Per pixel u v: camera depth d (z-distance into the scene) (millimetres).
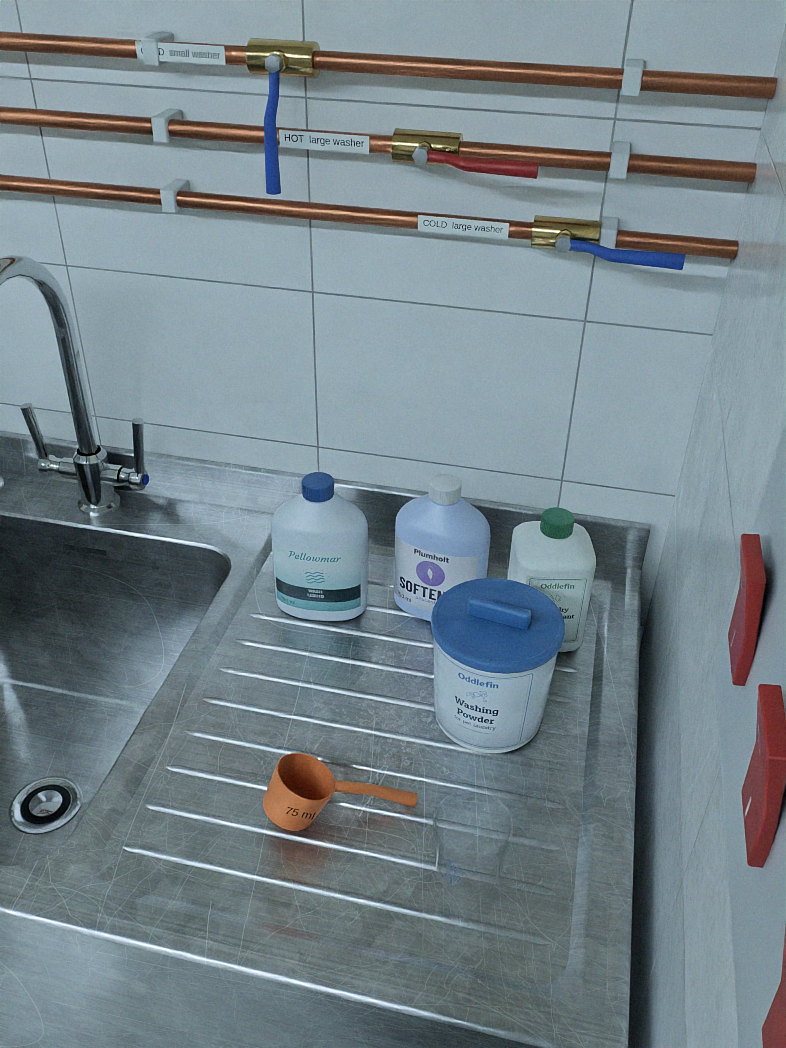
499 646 842
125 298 1099
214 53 878
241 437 1175
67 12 928
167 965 739
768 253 711
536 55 854
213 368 1126
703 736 678
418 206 957
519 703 858
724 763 366
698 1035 551
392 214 930
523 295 985
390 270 1004
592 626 1055
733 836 333
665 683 921
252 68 874
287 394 1123
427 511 982
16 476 1274
